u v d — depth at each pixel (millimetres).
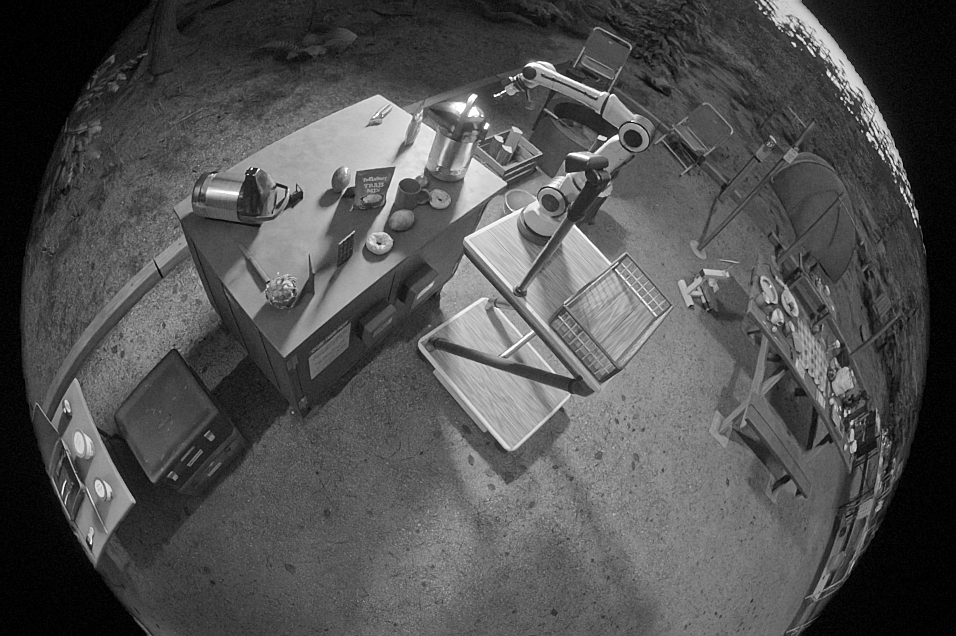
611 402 2509
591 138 3460
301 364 1375
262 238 1273
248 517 1605
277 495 1716
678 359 2850
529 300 1438
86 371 1501
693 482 2403
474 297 2571
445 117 1379
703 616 1894
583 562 1972
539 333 1442
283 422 1899
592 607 1838
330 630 1437
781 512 2495
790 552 2315
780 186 5188
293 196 1352
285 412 1925
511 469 2138
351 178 1499
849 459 2068
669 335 2930
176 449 1150
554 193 1389
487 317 2359
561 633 1719
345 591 1582
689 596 1969
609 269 1469
